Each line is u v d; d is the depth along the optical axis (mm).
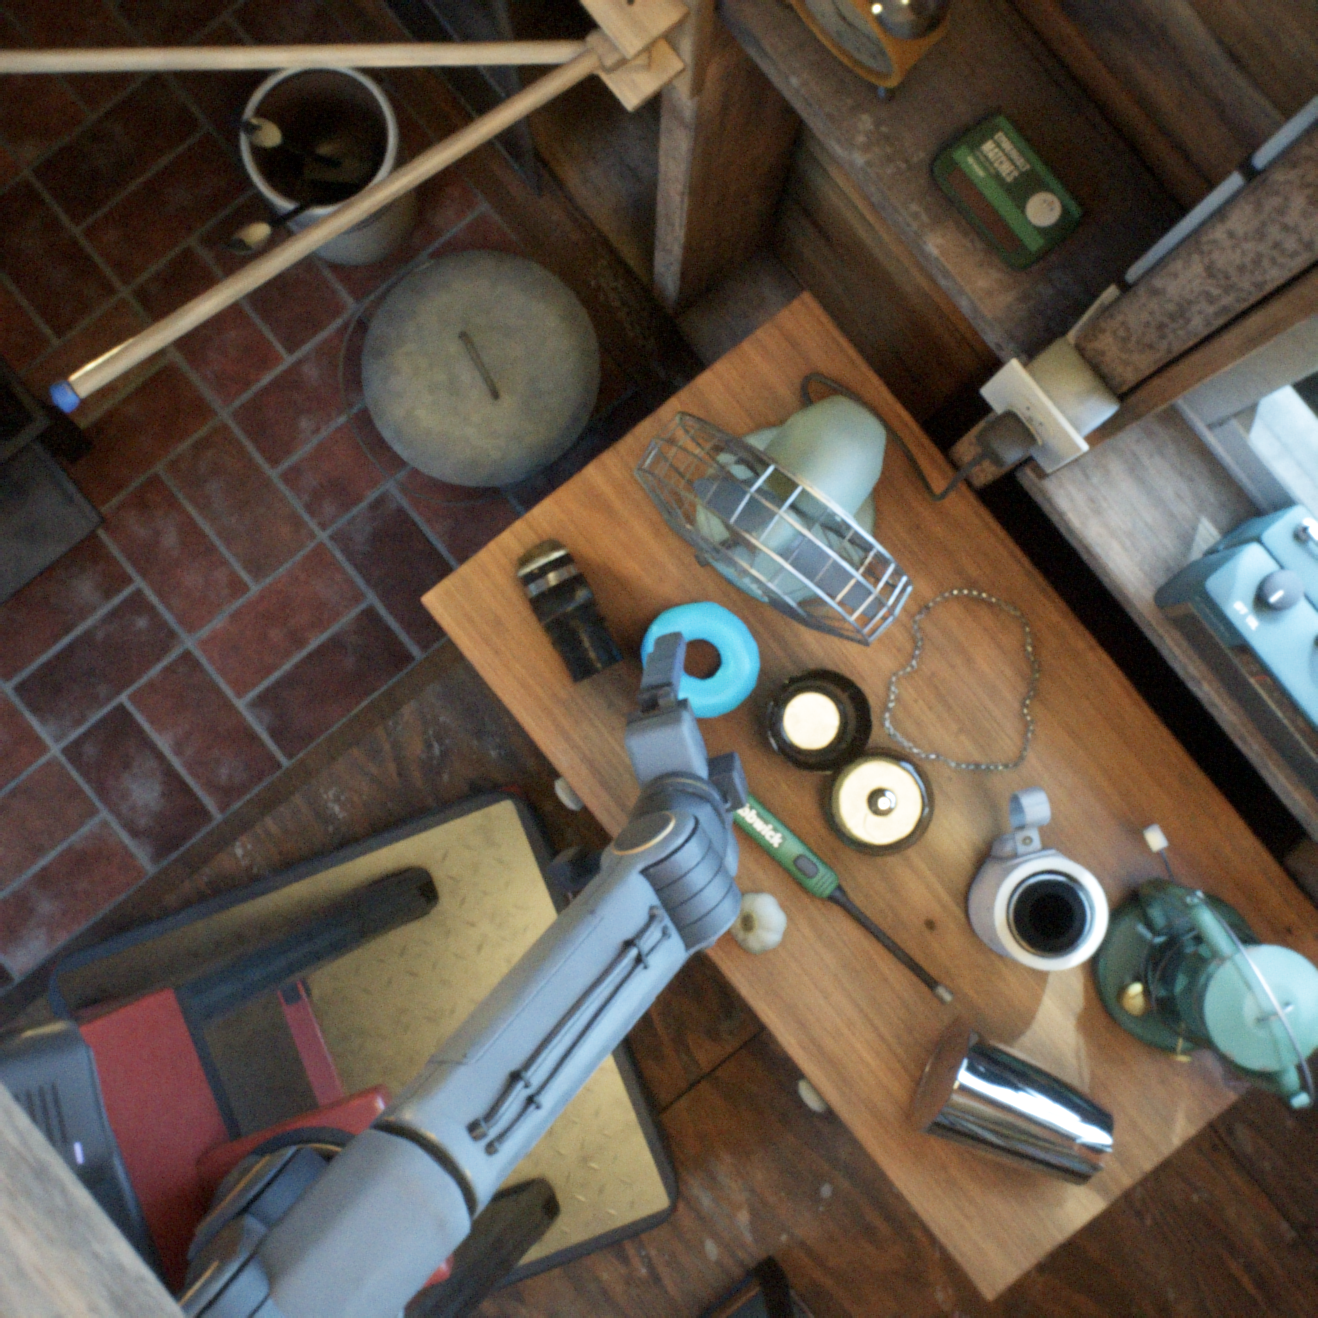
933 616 1803
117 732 2657
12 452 2444
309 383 2673
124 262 2680
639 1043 2645
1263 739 1609
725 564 1573
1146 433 1618
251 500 2667
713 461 1685
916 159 1425
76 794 2654
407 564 2664
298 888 2462
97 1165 1326
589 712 1801
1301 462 1536
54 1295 482
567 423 2416
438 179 2683
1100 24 1335
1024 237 1400
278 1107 2452
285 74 2383
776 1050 2644
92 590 2664
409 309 2418
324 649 2660
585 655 1755
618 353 2673
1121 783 1797
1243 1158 2637
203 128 2689
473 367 2405
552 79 1495
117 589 2664
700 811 1467
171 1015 1759
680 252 2265
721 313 2634
